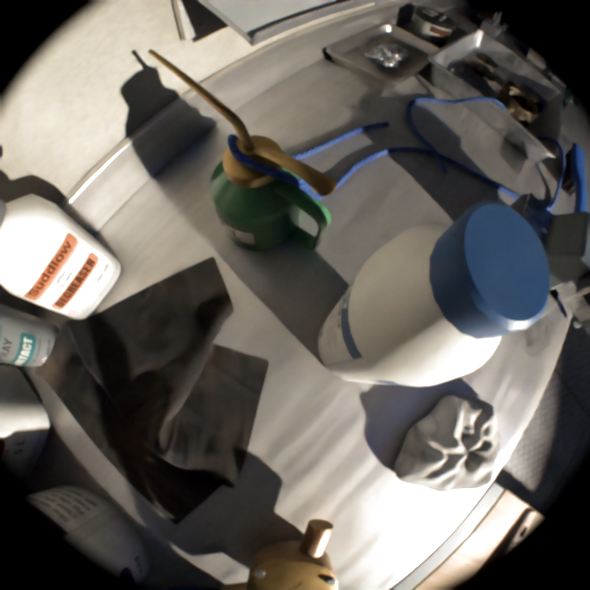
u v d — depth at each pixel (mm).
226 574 232
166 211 361
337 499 270
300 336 321
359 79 444
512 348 318
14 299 268
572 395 1112
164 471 272
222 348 315
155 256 344
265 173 246
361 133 403
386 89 439
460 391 304
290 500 269
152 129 314
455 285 84
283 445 288
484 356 112
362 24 443
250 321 325
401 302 115
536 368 309
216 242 350
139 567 197
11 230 164
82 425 280
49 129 204
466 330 91
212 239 351
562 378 1145
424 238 120
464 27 574
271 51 358
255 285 336
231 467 272
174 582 220
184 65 289
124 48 207
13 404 219
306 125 404
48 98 178
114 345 311
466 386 306
